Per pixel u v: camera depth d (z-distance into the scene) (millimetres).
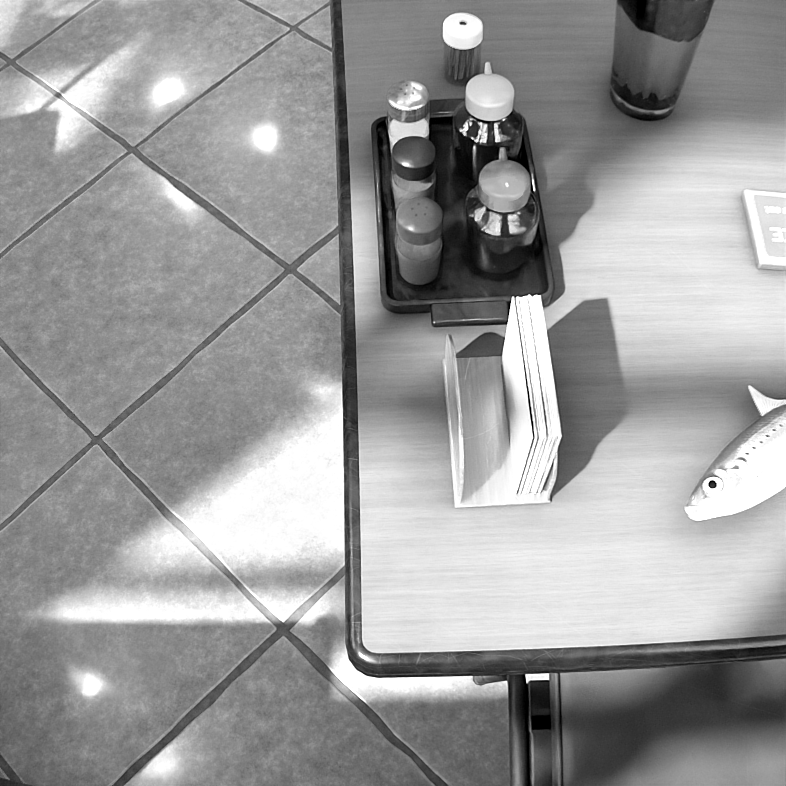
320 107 1771
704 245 708
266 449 1498
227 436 1518
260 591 1407
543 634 611
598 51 807
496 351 700
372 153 795
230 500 1473
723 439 642
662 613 602
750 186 724
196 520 1469
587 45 812
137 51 1922
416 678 1317
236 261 1653
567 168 758
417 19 856
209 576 1429
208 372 1571
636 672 826
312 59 1829
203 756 1322
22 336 1664
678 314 687
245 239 1669
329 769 1286
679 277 700
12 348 1658
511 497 650
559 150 767
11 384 1627
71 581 1462
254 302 1614
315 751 1299
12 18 2049
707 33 801
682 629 595
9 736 1377
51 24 2012
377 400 700
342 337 736
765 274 689
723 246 705
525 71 809
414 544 651
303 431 1500
